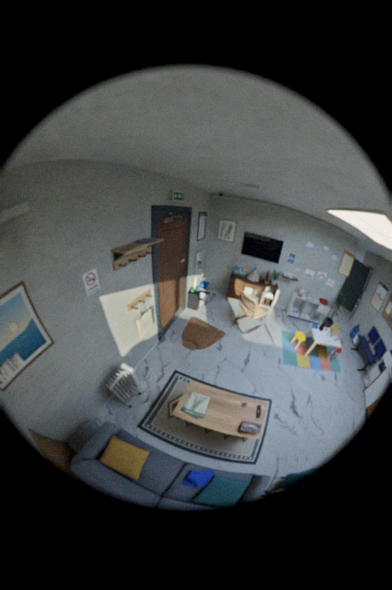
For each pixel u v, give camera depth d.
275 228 2.829
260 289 3.270
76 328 0.960
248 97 0.130
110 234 1.095
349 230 1.566
